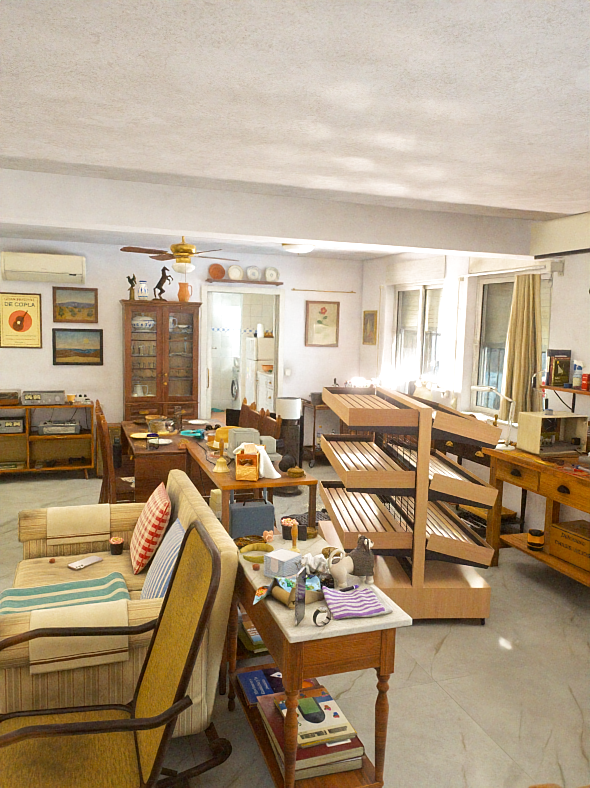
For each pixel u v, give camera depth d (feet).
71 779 5.870
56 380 22.244
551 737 8.622
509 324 16.587
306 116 7.321
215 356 39.135
